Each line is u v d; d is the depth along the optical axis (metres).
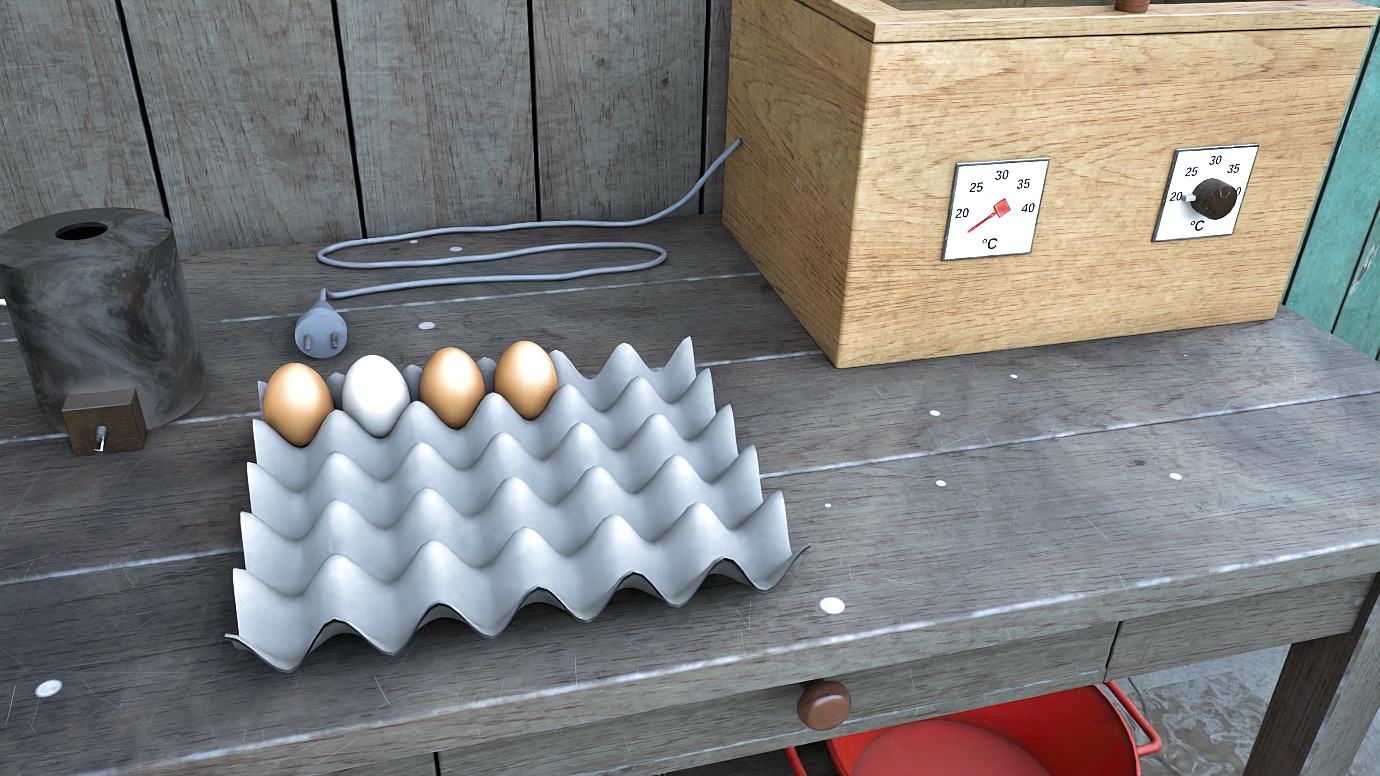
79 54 0.878
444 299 0.896
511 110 0.997
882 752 1.200
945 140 0.741
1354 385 0.818
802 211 0.845
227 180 0.959
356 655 0.543
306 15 0.910
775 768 1.184
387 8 0.925
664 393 0.762
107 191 0.935
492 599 0.569
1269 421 0.769
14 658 0.534
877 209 0.754
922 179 0.752
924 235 0.775
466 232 1.020
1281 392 0.805
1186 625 0.725
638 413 0.709
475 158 1.010
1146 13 0.740
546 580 0.570
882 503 0.669
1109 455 0.724
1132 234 0.826
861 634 0.569
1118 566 0.623
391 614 0.557
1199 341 0.873
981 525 0.653
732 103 0.984
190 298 0.883
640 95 1.023
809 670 0.570
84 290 0.653
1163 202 0.816
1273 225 0.860
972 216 0.775
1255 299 0.895
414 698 0.520
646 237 1.024
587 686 0.532
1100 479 0.699
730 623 0.572
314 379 0.670
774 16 0.857
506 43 0.966
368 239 0.986
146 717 0.505
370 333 0.840
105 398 0.680
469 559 0.602
